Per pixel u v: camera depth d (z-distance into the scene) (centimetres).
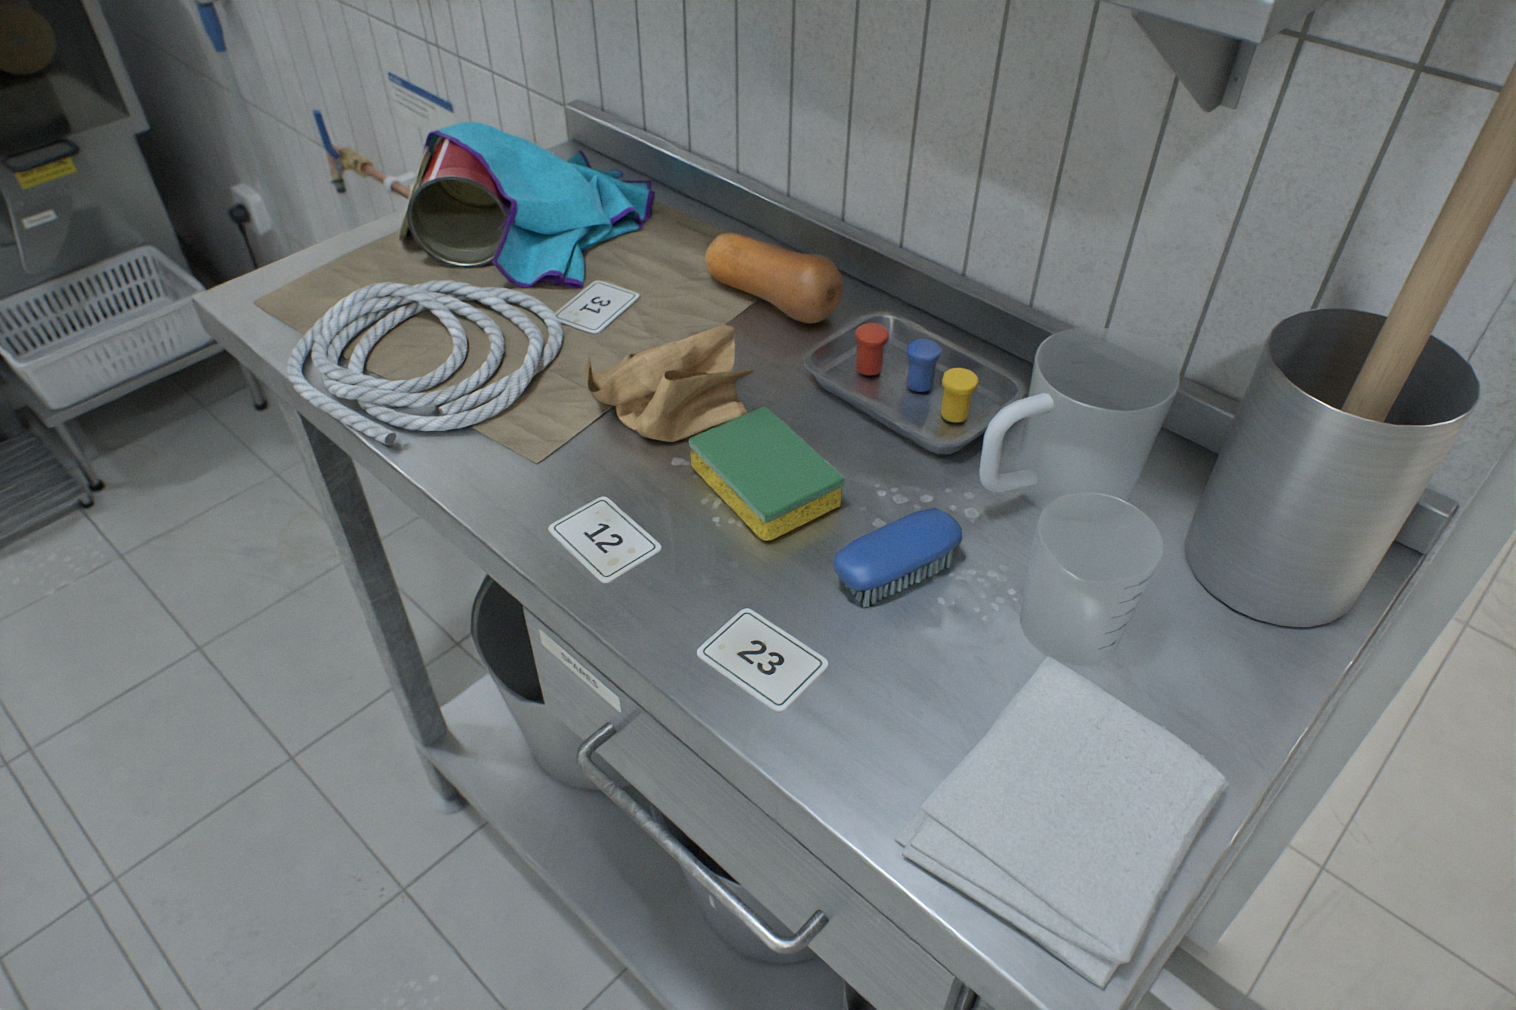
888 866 56.0
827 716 62.8
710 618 68.1
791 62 92.5
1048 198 81.4
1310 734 89.6
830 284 88.7
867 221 95.7
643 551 72.1
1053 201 81.3
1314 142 66.0
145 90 217.6
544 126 123.8
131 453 208.5
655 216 105.1
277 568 186.7
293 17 154.4
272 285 96.0
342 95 156.4
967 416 82.0
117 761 158.5
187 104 204.3
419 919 141.3
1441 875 146.4
